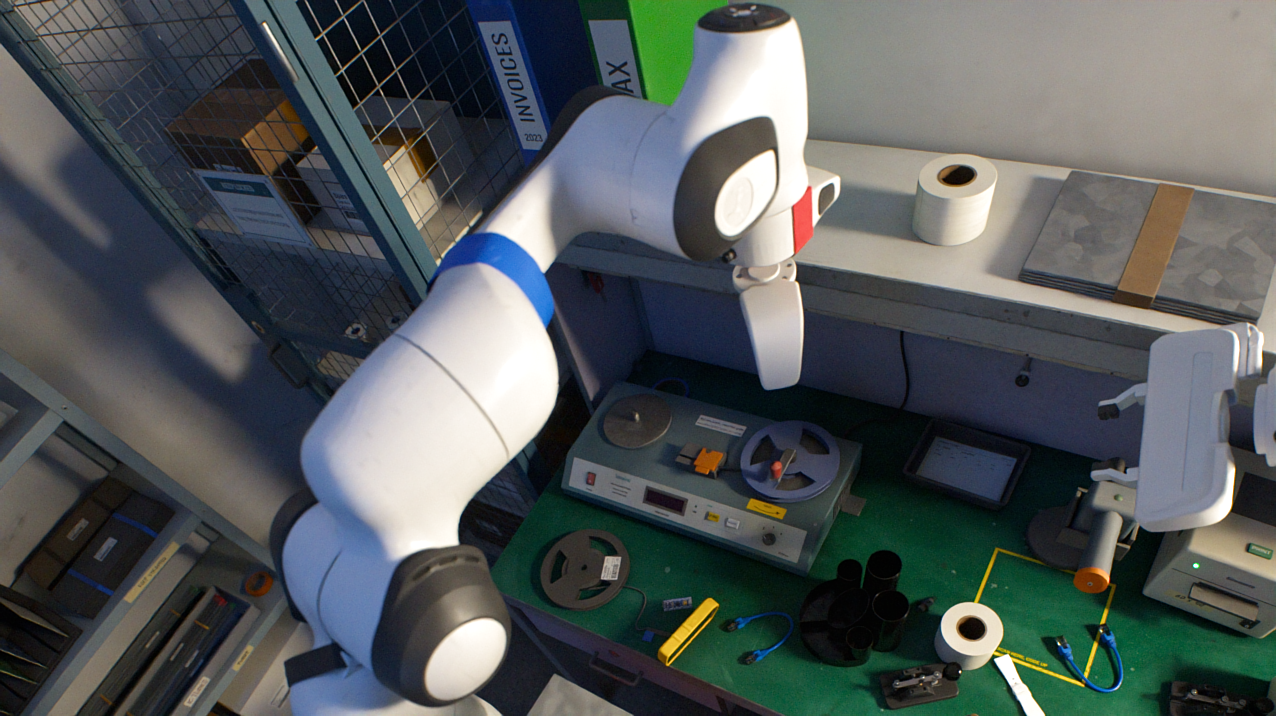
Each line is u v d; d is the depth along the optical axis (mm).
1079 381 1039
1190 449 607
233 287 1327
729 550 1214
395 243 934
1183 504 598
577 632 1271
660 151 456
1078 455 1160
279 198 958
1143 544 1067
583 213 529
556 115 858
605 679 2060
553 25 800
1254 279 675
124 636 1905
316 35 1189
